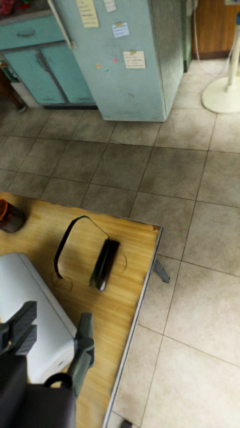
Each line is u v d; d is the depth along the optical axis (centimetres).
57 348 41.6
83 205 160.7
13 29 150.4
